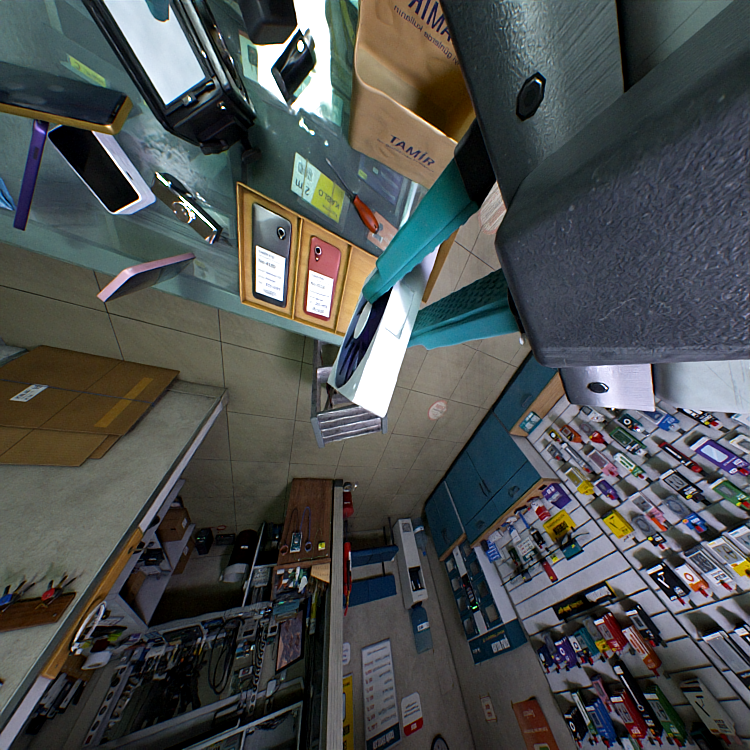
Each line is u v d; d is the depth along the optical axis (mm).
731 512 1173
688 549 1252
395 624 2818
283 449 2027
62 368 1110
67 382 1080
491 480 2321
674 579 1261
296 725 1974
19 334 1095
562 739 1689
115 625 1499
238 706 1860
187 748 1601
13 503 775
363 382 111
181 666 1831
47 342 1142
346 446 2242
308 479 2354
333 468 2388
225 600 2335
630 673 1409
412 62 303
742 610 1105
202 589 2320
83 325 1142
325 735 1293
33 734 1486
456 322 96
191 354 1360
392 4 239
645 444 1508
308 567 1835
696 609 1226
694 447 1293
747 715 1054
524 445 2186
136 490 944
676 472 1322
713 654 1159
